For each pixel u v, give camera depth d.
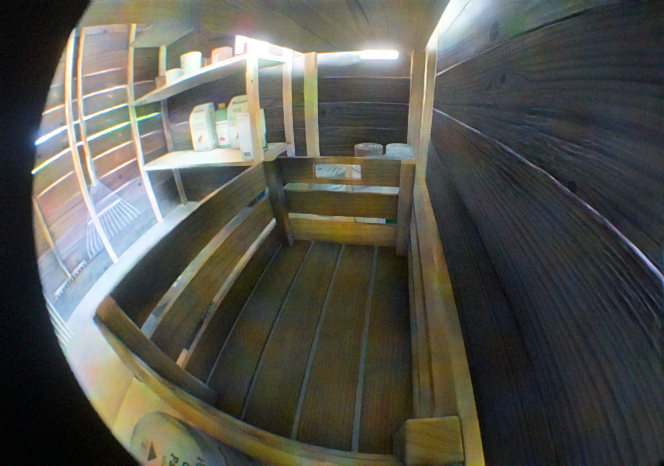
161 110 0.796
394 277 0.396
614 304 0.064
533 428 0.082
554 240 0.124
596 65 0.074
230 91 0.851
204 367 0.156
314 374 0.217
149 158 0.772
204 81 0.718
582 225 0.098
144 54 0.487
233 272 0.363
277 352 0.234
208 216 0.218
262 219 0.363
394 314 0.323
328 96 0.902
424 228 0.224
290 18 0.335
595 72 0.077
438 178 0.584
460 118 0.377
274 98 0.892
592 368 0.063
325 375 0.219
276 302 0.312
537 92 0.140
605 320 0.067
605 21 0.055
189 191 1.127
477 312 0.243
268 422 0.140
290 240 0.441
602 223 0.083
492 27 0.205
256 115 0.631
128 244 0.603
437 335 0.127
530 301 0.141
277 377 0.200
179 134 0.929
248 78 0.561
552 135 0.128
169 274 0.142
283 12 0.294
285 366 0.218
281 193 0.395
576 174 0.105
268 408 0.157
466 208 0.333
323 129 0.974
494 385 0.158
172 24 0.154
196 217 0.195
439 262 0.159
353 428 0.166
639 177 0.058
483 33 0.236
